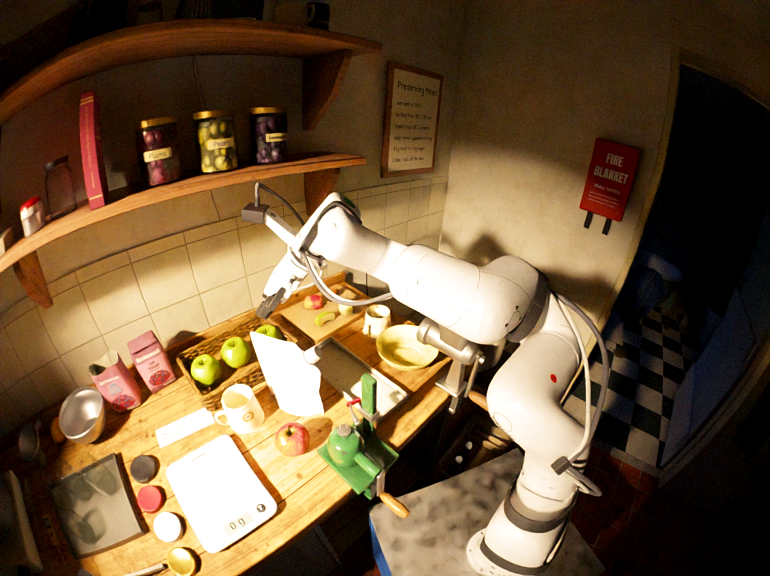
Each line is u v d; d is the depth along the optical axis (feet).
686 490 3.265
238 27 1.216
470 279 1.069
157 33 0.899
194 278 2.323
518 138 3.854
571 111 3.239
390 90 3.156
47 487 0.682
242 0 1.393
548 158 3.686
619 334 7.957
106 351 1.787
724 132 5.960
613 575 2.518
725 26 1.162
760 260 3.210
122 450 1.441
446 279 1.108
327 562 2.515
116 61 1.023
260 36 1.439
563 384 1.010
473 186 4.609
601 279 3.741
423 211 4.661
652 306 7.828
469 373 2.631
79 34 0.658
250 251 2.690
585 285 3.930
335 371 2.512
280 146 2.045
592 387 6.166
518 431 0.911
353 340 2.897
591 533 3.302
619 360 6.982
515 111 3.725
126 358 1.962
